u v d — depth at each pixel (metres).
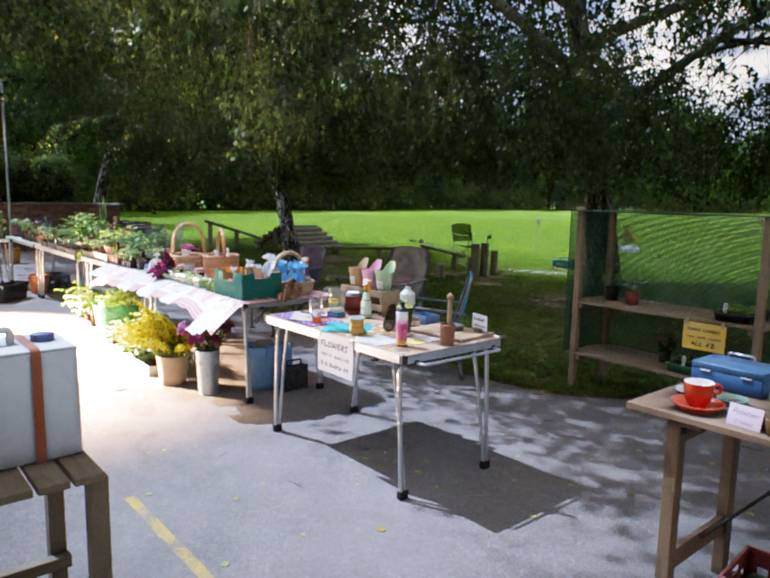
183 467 3.349
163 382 4.744
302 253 7.095
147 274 5.262
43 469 1.724
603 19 8.436
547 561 2.546
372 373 5.208
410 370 5.323
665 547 2.150
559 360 5.758
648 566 2.526
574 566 2.516
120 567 2.446
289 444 3.688
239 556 2.537
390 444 3.719
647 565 2.533
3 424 1.694
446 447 3.692
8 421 1.701
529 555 2.587
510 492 3.141
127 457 3.460
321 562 2.507
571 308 4.828
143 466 3.351
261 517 2.847
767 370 2.246
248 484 3.168
